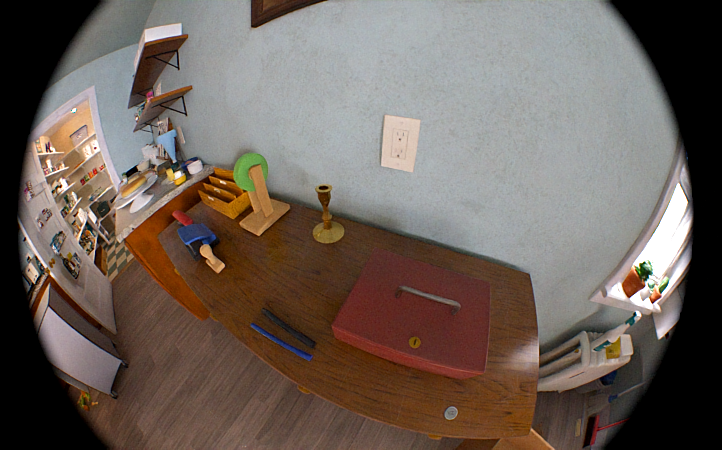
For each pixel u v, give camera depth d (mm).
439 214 453
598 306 275
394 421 181
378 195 502
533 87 187
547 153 240
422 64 268
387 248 476
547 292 399
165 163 1050
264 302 350
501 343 258
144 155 1128
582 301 322
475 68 228
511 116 247
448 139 340
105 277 845
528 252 378
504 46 170
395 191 472
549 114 197
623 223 149
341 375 248
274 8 244
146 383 425
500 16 131
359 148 443
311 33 292
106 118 542
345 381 240
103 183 1302
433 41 228
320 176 549
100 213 1248
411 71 286
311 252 464
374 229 532
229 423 486
